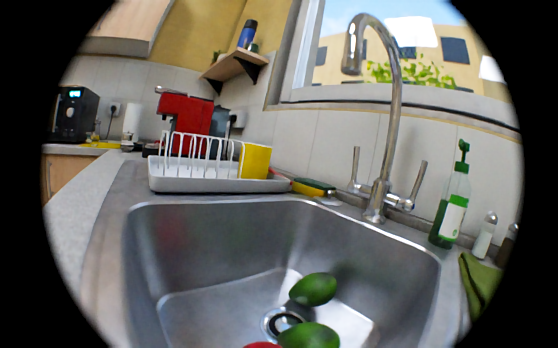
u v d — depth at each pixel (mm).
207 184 322
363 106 456
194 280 277
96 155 499
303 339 158
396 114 302
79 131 475
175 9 805
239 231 328
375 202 324
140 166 412
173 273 250
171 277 247
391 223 334
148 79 898
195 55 1059
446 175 291
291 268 412
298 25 696
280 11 742
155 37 795
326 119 535
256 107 813
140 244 197
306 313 279
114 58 673
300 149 609
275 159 699
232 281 331
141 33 572
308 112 588
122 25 471
